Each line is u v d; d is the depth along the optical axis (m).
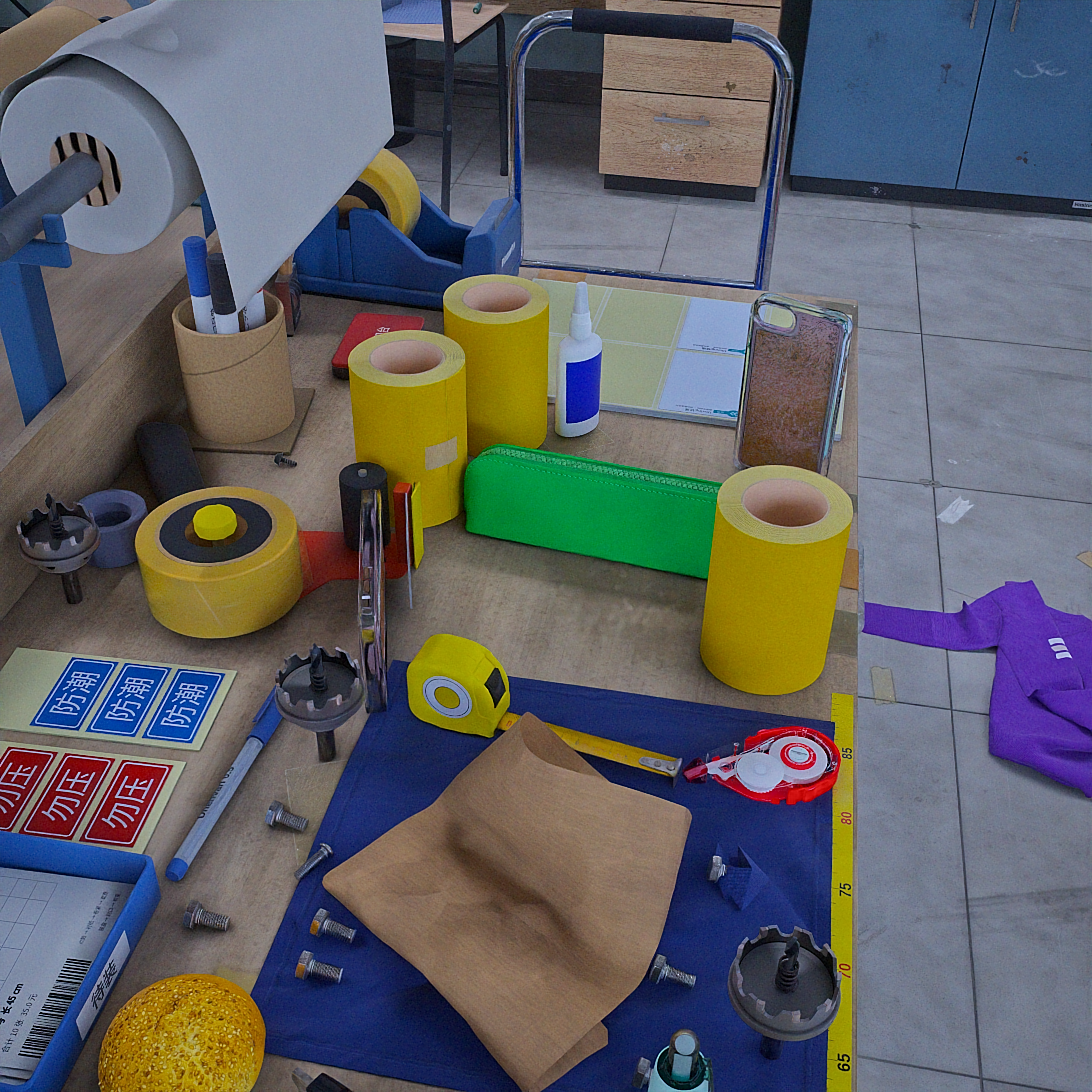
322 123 0.894
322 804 0.729
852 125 3.354
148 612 0.857
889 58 3.243
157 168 0.714
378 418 0.885
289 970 0.642
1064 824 1.777
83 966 0.634
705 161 3.372
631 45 3.236
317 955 0.649
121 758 0.751
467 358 0.962
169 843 0.705
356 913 0.657
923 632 2.086
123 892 0.669
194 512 0.847
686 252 3.211
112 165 0.718
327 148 0.905
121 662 0.816
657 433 1.043
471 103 4.045
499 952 0.634
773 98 3.941
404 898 0.656
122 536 0.882
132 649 0.828
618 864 0.642
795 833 0.717
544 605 0.870
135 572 0.890
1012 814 1.790
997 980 1.580
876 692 1.977
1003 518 2.343
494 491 0.913
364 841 0.707
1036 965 1.598
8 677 0.803
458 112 3.979
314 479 0.982
